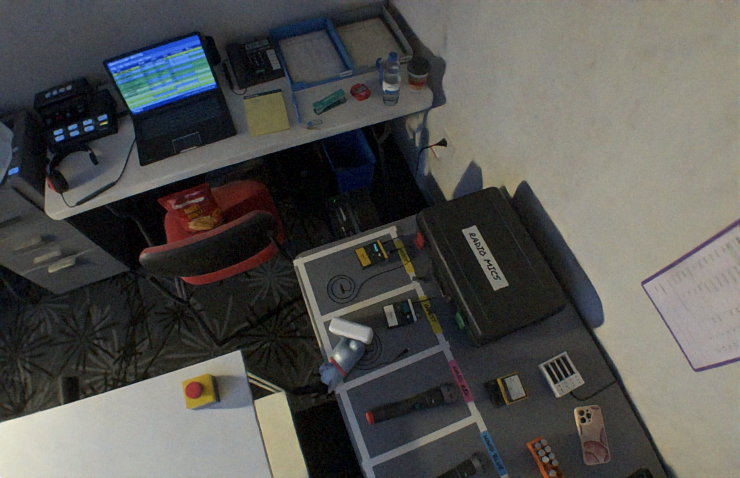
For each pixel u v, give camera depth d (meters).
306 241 2.091
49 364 1.760
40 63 1.417
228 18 1.605
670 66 0.674
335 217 1.751
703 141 0.662
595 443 1.009
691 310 0.768
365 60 1.648
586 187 1.007
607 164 0.912
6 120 1.376
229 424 0.954
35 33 1.313
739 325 0.665
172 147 1.415
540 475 0.983
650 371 0.972
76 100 1.424
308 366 1.806
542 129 1.099
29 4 1.215
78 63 1.493
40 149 1.442
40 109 1.410
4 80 1.396
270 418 1.495
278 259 2.041
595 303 1.117
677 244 0.788
